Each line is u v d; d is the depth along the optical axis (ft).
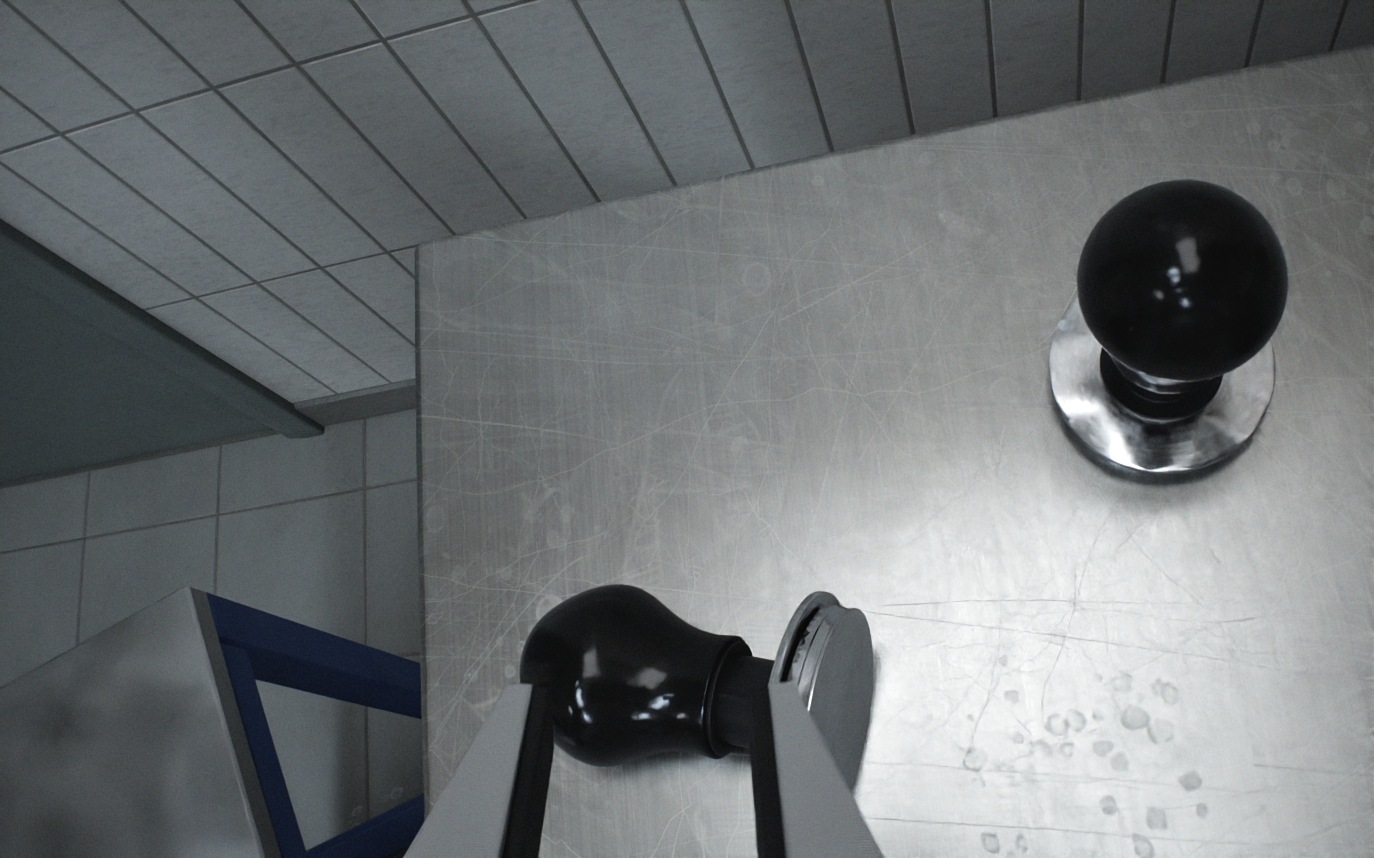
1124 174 1.270
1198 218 0.914
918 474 1.224
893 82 3.107
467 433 1.367
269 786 1.826
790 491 1.252
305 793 4.376
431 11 2.698
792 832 0.376
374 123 3.063
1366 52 1.244
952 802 1.115
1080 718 1.110
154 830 1.763
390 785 4.306
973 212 1.300
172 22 2.632
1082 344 1.187
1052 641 1.139
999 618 1.158
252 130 3.035
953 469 1.216
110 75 2.771
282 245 3.568
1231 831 1.046
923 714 1.147
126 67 2.752
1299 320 1.175
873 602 1.194
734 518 1.257
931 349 1.262
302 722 4.470
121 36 2.653
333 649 2.257
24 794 1.839
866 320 1.291
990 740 1.124
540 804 0.419
